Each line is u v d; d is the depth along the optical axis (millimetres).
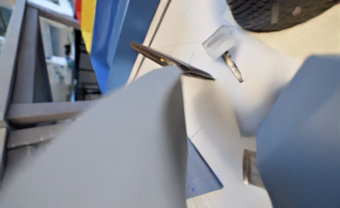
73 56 1299
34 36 397
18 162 206
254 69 112
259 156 69
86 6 443
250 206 123
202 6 146
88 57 1947
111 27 356
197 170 165
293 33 92
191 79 166
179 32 176
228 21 126
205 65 149
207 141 155
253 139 117
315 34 84
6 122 219
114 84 297
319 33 83
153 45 225
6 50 297
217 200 150
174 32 183
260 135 74
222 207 146
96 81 2426
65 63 1299
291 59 94
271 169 57
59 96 2236
